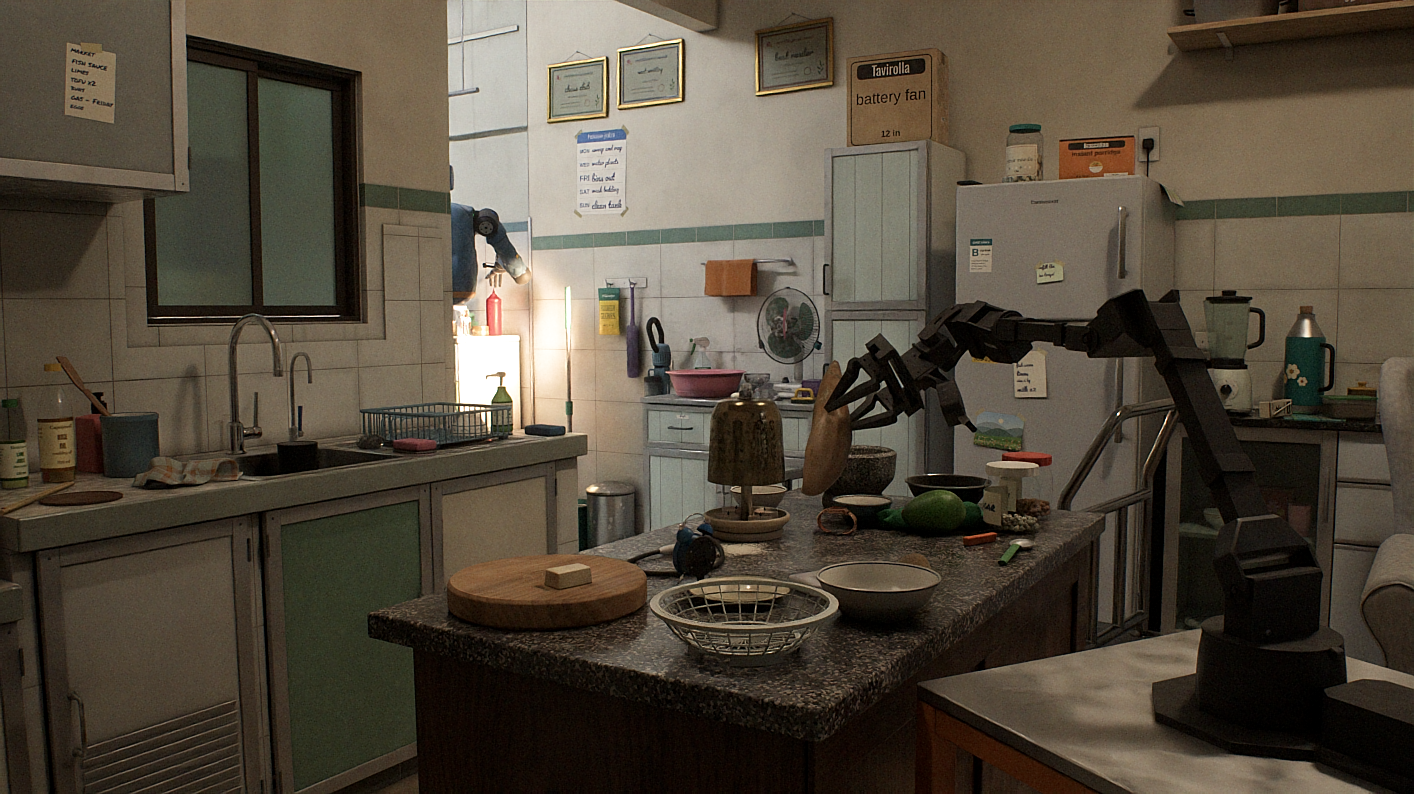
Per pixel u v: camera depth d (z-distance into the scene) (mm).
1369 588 2204
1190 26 3492
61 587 1948
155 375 2669
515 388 5552
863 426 1459
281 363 2618
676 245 5019
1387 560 2329
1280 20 3345
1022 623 1534
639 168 5106
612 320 5191
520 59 5457
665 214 5044
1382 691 899
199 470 2267
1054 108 4047
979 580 1407
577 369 5392
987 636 1401
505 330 5626
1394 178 3457
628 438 5248
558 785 1163
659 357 4944
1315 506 3631
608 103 5179
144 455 2361
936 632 1184
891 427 4051
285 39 2956
